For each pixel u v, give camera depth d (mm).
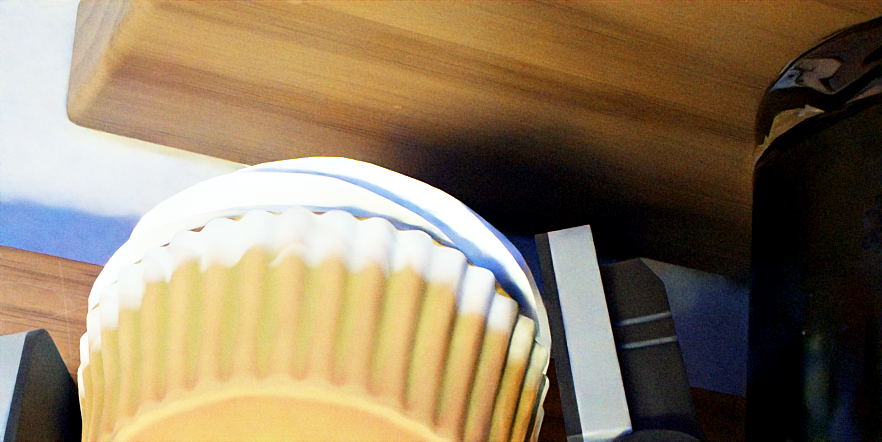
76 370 272
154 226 191
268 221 174
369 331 164
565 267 167
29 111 336
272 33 285
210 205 185
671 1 262
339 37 284
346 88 304
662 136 311
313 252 171
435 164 335
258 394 162
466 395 166
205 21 283
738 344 387
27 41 340
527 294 184
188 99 315
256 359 163
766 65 280
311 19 279
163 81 308
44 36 341
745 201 338
